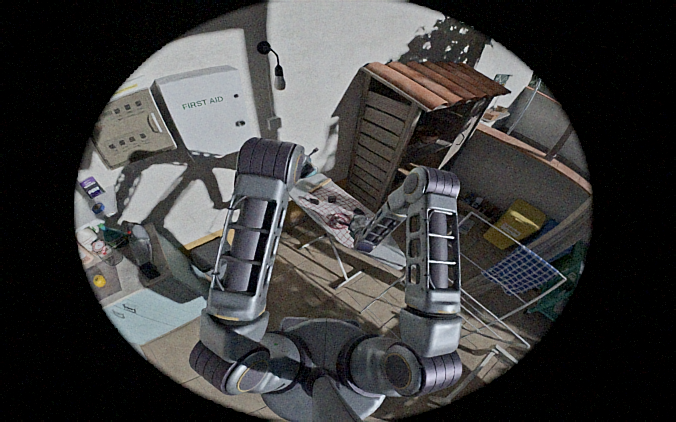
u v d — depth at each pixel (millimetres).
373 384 429
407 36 1345
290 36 961
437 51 1626
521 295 1890
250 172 387
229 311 348
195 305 1411
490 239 2315
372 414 1209
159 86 699
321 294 1834
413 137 1948
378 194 1994
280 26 894
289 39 970
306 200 1450
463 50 1800
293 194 1484
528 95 3778
